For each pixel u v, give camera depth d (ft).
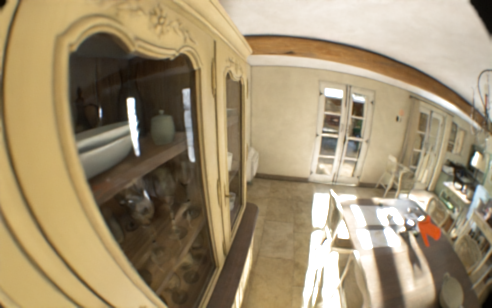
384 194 8.855
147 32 0.553
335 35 3.338
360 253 2.853
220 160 1.839
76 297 0.267
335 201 4.120
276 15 2.880
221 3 2.392
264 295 4.177
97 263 0.416
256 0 2.271
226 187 2.156
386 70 3.585
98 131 0.996
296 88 9.122
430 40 1.064
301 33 3.777
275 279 4.740
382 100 7.551
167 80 1.521
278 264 5.349
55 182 0.288
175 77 1.489
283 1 2.202
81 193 0.389
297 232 6.888
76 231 0.353
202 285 1.813
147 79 1.571
